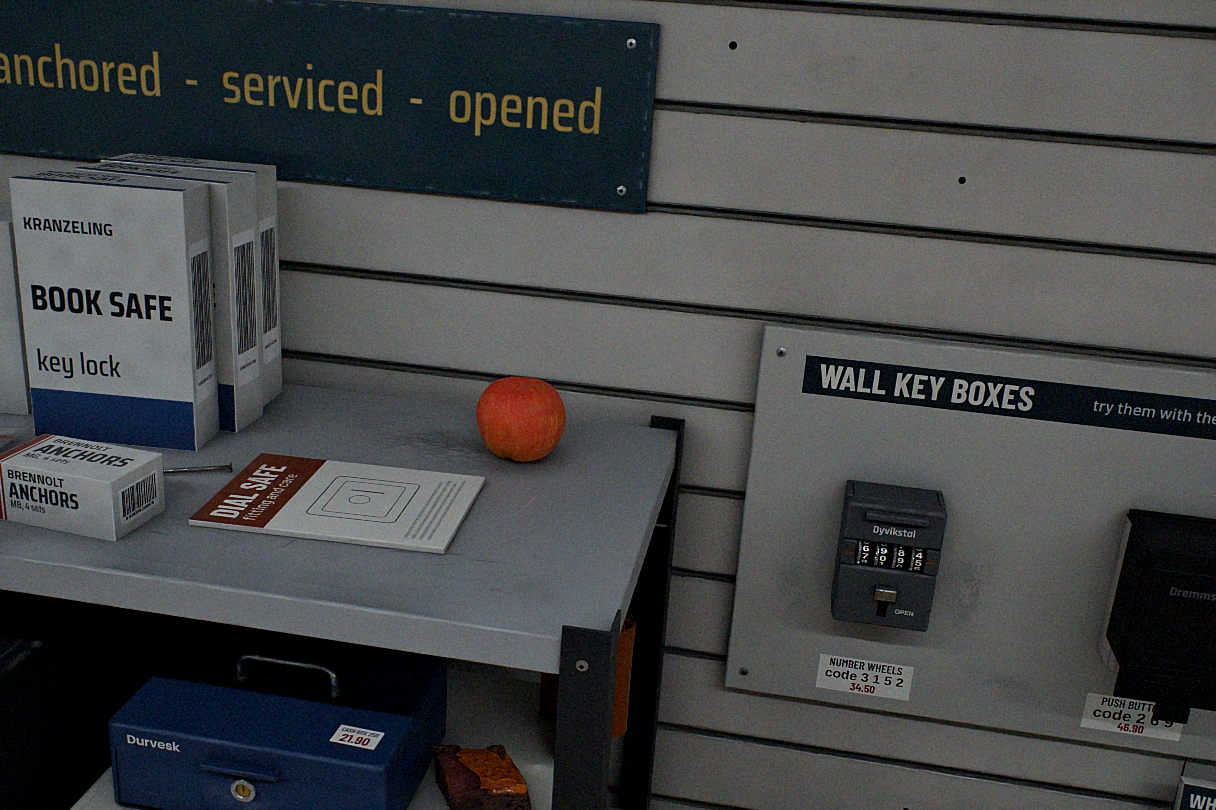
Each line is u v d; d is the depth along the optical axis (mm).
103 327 1054
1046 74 1078
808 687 1296
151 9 1193
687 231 1181
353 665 1103
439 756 1065
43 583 877
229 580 862
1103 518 1179
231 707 1031
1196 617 1096
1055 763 1295
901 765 1331
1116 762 1282
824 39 1102
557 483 1071
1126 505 1171
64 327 1057
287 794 992
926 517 1144
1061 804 1310
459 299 1245
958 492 1197
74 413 1084
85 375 1071
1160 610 1100
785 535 1244
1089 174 1099
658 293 1206
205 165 1149
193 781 1006
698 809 1395
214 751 989
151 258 1029
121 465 922
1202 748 1238
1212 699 1120
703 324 1208
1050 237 1122
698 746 1368
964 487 1194
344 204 1234
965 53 1084
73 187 1014
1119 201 1102
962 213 1129
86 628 1092
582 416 1263
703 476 1261
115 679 1153
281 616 849
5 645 1014
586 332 1232
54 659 1048
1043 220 1119
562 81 1145
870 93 1110
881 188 1135
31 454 931
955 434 1178
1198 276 1110
